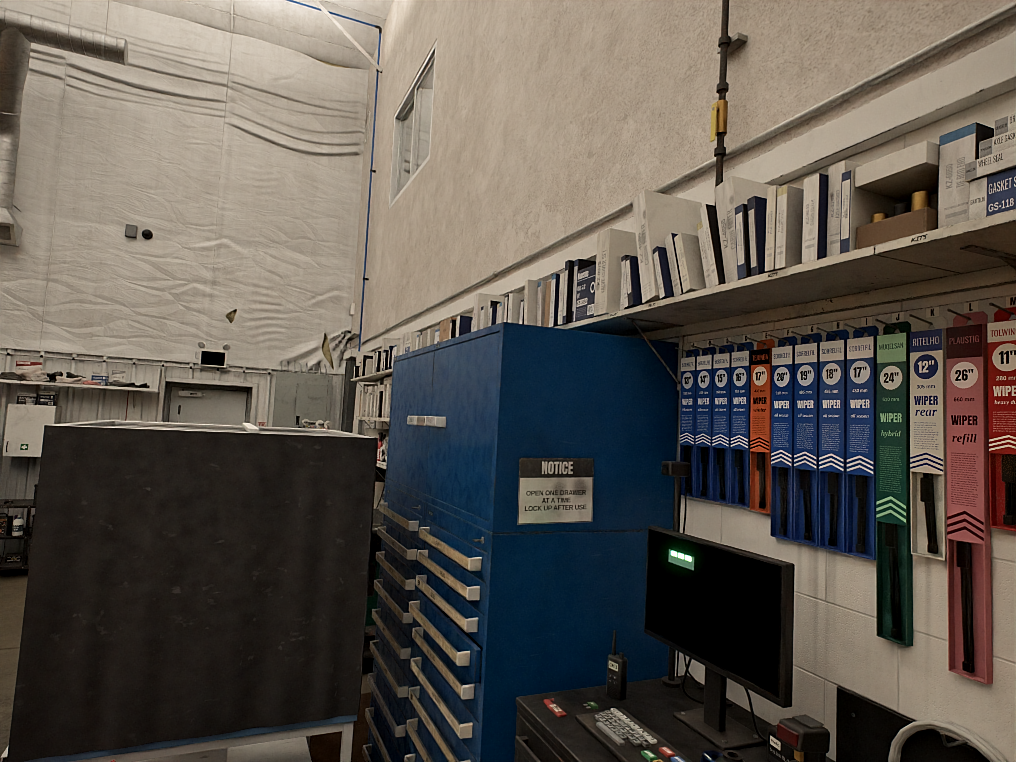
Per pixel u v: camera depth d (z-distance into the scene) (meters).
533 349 2.121
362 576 2.441
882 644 1.589
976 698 1.390
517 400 2.090
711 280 1.843
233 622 2.246
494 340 2.142
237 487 2.272
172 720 2.168
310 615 2.355
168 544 2.179
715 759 1.500
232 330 8.435
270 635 2.303
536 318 2.953
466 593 2.091
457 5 5.354
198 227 8.347
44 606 2.036
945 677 1.450
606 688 1.887
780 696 1.459
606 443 2.219
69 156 7.801
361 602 2.436
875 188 1.437
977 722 1.386
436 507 2.583
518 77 3.999
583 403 2.189
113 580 2.117
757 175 2.023
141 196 8.080
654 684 1.984
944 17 1.547
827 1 1.865
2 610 5.698
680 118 2.456
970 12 1.492
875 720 1.579
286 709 2.307
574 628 2.141
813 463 1.775
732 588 1.614
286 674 2.312
